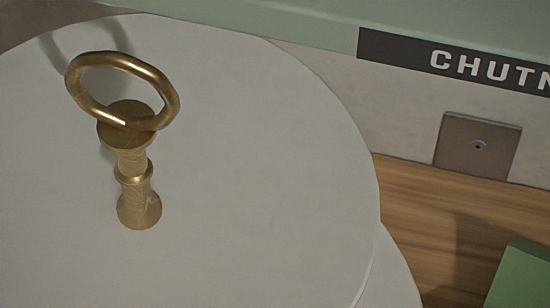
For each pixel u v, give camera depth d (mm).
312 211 497
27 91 526
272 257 488
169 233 494
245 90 528
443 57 391
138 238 492
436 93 651
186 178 508
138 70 416
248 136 519
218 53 536
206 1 398
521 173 690
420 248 670
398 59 397
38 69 530
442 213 682
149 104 528
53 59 533
